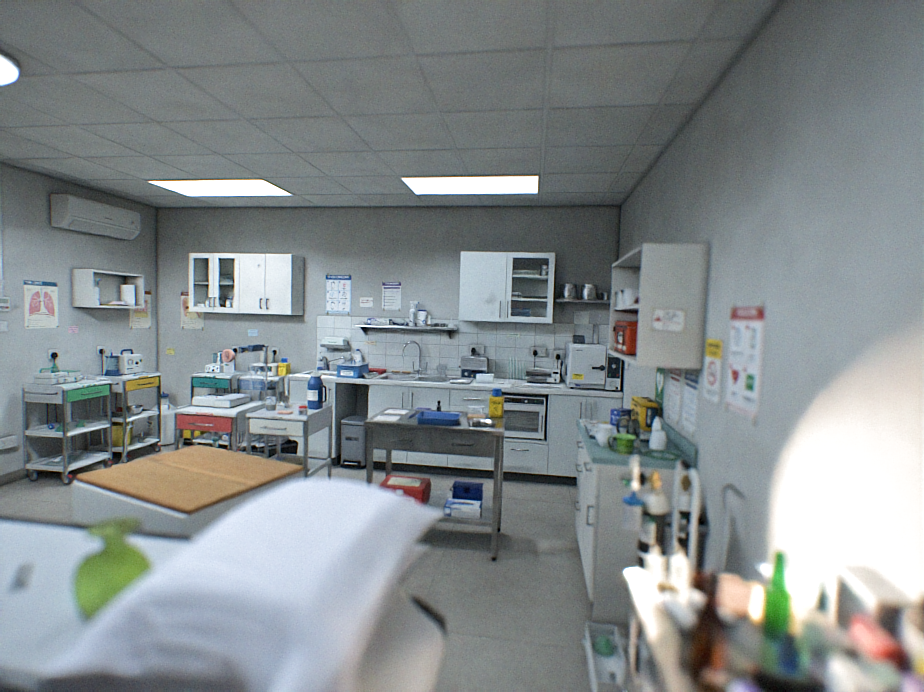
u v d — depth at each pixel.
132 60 2.244
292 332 5.394
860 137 1.246
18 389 4.148
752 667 0.916
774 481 1.610
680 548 1.250
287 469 2.316
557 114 2.696
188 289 5.565
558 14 1.807
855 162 1.262
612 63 2.141
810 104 1.483
